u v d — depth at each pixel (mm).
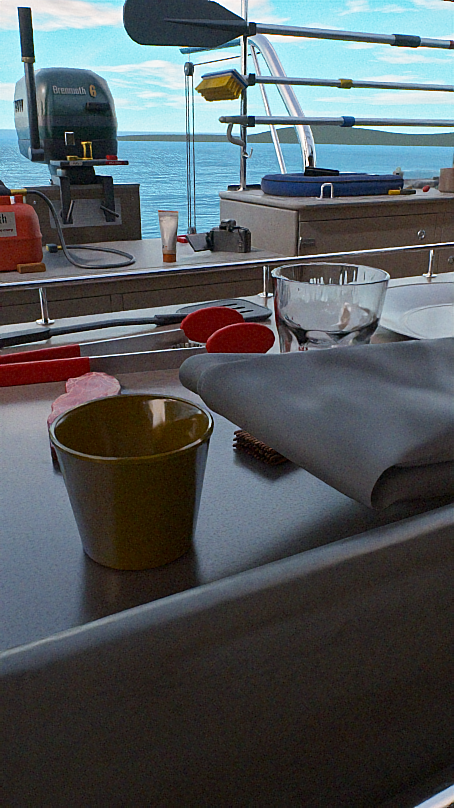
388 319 647
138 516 272
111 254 1984
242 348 553
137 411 323
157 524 278
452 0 2484
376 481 239
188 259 1904
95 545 286
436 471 255
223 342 543
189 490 281
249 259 1917
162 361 535
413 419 250
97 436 317
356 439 234
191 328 596
